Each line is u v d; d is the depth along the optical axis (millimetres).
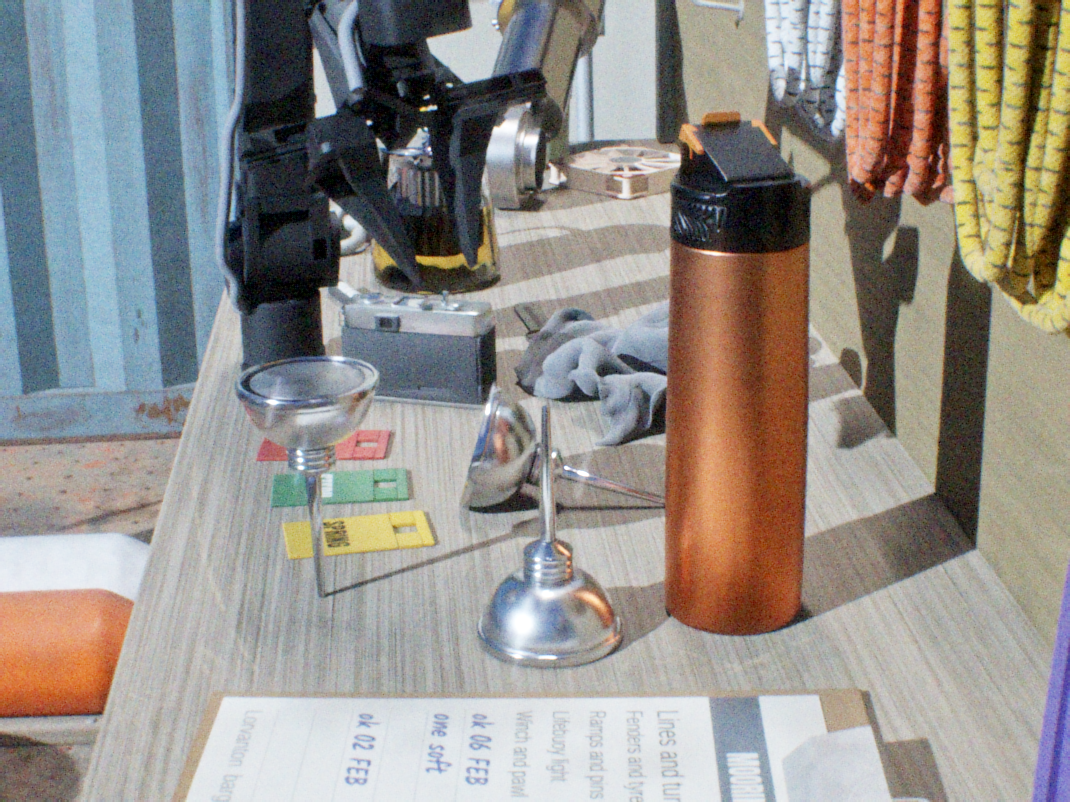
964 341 1043
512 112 1791
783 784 795
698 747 828
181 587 1010
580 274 1598
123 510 3210
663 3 2065
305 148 937
